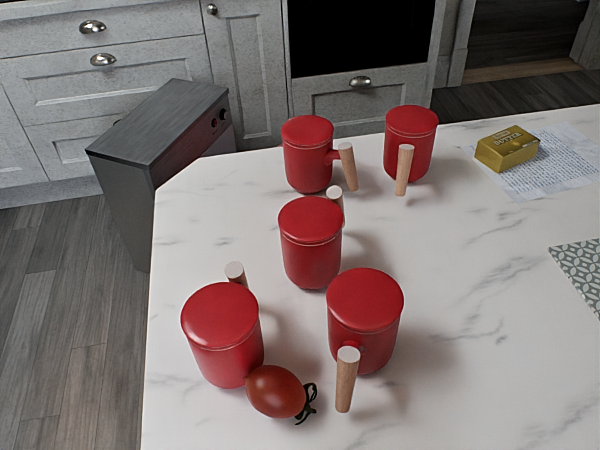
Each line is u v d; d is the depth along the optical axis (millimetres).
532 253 735
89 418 1507
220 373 550
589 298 662
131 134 1591
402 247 756
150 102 1738
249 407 578
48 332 1748
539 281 696
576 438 534
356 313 527
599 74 2961
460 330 643
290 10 1829
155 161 1491
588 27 2912
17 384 1601
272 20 1845
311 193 856
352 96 2145
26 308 1831
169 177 1593
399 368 607
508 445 533
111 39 1785
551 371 594
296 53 1951
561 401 566
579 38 3021
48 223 2175
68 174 2145
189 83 1829
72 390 1579
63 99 1913
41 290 1892
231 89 2009
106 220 2173
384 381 595
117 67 1865
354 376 511
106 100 1943
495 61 3132
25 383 1603
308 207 653
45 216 2210
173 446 548
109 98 1940
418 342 632
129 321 1770
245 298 549
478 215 800
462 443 537
